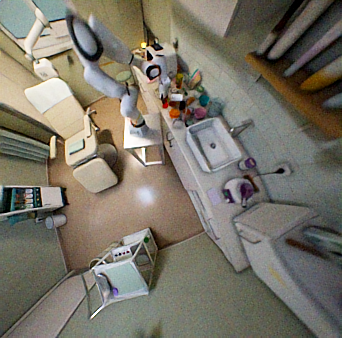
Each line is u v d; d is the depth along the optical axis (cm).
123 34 121.1
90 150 118.2
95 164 122.7
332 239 26.9
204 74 76.2
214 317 39.9
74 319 65.9
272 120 45.2
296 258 29.4
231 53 46.5
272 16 32.2
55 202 138.0
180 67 91.5
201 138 76.8
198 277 67.2
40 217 132.3
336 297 27.5
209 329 37.9
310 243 30.2
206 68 70.3
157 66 50.8
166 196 158.1
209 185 70.9
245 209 65.2
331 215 36.7
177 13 65.3
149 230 137.9
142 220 152.4
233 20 25.3
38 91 83.1
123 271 68.8
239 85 53.8
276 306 37.4
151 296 62.2
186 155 76.9
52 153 102.3
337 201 34.2
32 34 91.5
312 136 32.8
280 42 28.2
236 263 57.0
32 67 115.8
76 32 26.0
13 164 124.0
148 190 162.0
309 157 35.5
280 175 49.6
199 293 52.9
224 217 65.3
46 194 127.1
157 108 97.7
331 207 35.8
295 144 38.6
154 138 89.9
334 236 27.3
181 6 60.6
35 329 76.8
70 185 173.1
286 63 31.1
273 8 27.7
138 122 75.6
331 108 25.2
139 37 130.9
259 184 68.1
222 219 65.2
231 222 64.2
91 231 152.3
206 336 37.0
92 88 180.2
